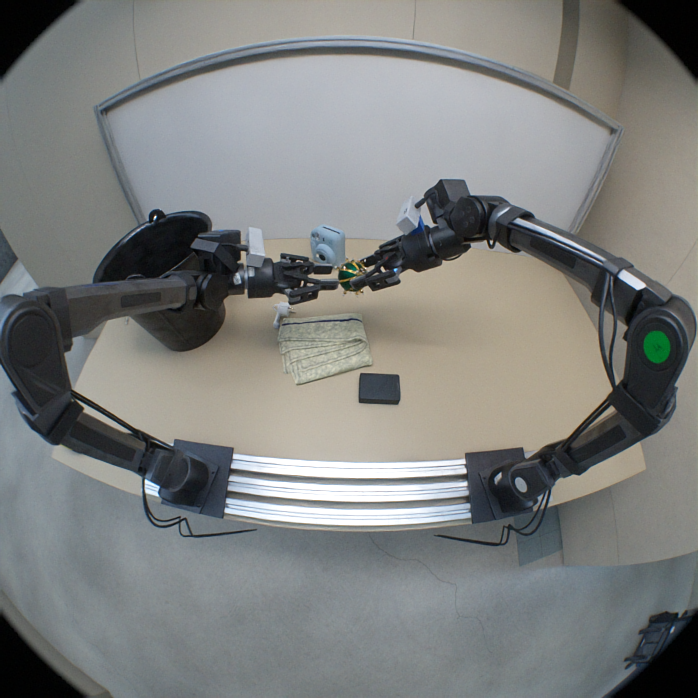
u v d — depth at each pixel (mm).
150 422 516
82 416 182
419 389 586
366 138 623
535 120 495
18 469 884
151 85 404
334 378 599
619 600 548
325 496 429
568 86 467
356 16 399
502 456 459
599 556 630
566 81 453
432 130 588
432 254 419
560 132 499
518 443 506
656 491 464
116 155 551
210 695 408
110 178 720
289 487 435
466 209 312
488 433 523
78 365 1457
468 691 465
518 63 454
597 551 655
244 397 566
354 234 902
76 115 426
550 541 922
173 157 621
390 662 645
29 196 588
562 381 594
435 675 572
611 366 162
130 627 566
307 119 576
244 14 351
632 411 148
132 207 720
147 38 308
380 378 574
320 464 462
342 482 471
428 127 582
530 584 807
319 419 543
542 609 703
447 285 786
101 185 730
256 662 614
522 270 859
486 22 352
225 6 305
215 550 936
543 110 461
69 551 717
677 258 432
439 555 955
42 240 827
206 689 433
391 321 697
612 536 607
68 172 613
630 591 550
